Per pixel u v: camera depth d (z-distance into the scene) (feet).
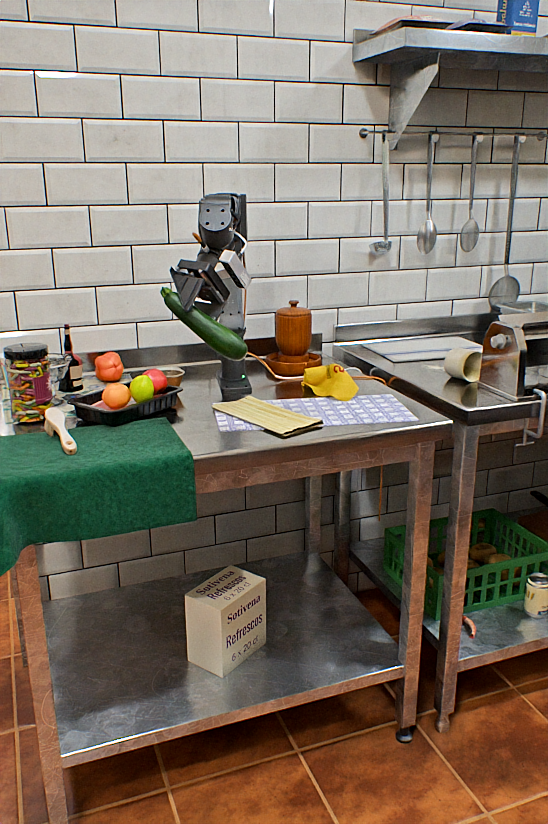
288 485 7.512
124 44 5.758
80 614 6.549
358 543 7.895
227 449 4.610
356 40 6.357
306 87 6.369
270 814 5.406
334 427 5.005
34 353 4.948
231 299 5.743
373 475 7.860
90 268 6.170
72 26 5.602
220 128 6.211
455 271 7.470
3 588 8.396
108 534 4.412
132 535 7.047
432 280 7.405
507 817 5.372
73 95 5.736
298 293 6.918
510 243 7.626
